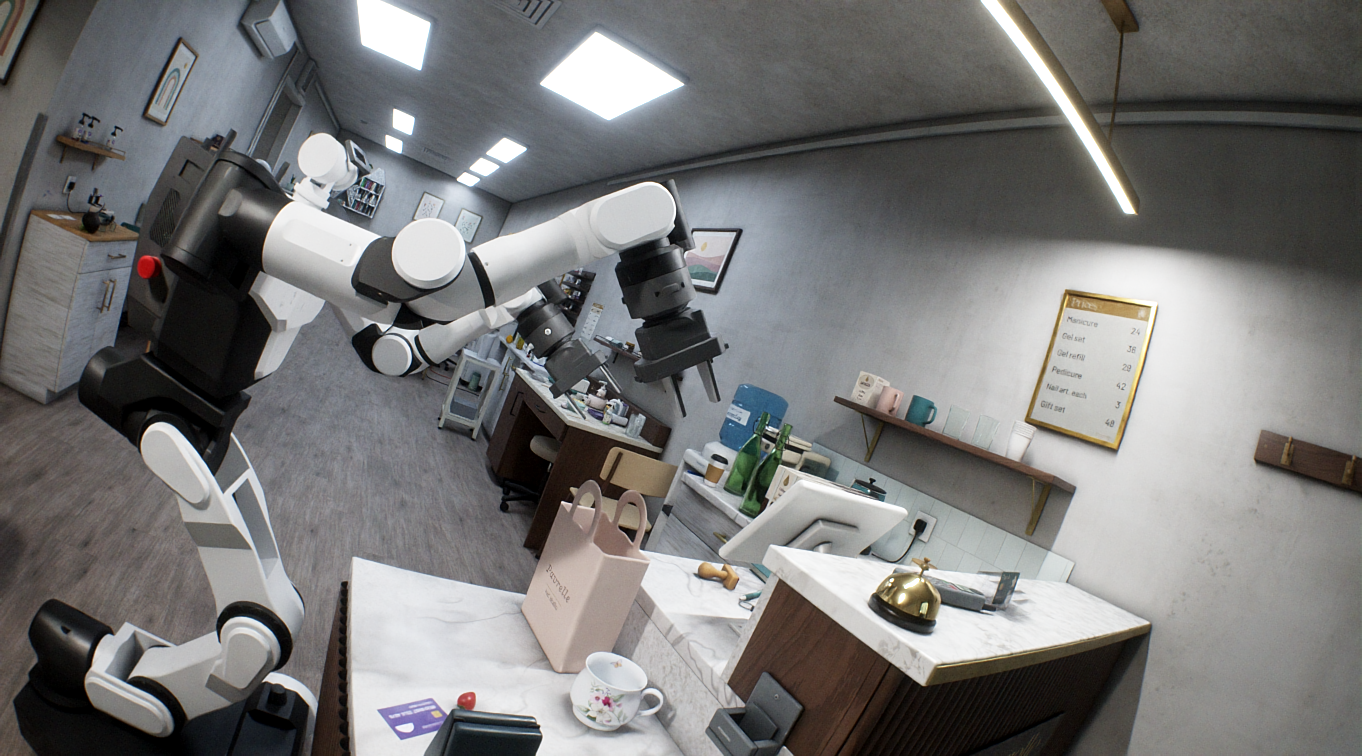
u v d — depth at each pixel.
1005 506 1.593
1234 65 1.080
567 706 0.726
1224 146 1.224
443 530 2.751
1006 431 1.679
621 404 3.459
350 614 0.706
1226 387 1.114
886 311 2.285
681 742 0.722
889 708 0.539
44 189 1.429
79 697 0.585
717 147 3.901
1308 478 0.849
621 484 2.579
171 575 1.308
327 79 5.550
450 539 2.691
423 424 4.373
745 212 3.444
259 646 0.705
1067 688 0.901
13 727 0.466
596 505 0.858
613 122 4.169
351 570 0.818
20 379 1.436
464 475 3.693
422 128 6.621
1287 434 0.930
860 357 2.324
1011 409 1.689
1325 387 0.861
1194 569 1.045
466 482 3.583
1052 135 1.818
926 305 2.122
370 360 0.976
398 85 5.003
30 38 1.096
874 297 2.366
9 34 1.015
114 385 0.609
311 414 3.354
